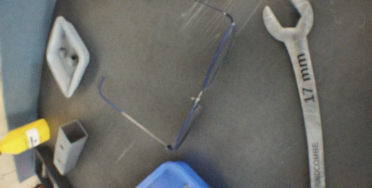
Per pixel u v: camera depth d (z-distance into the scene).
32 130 0.392
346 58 0.108
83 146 0.341
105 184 0.341
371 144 0.111
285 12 0.123
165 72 0.194
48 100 0.382
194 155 0.205
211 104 0.178
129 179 0.287
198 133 0.194
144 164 0.255
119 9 0.203
